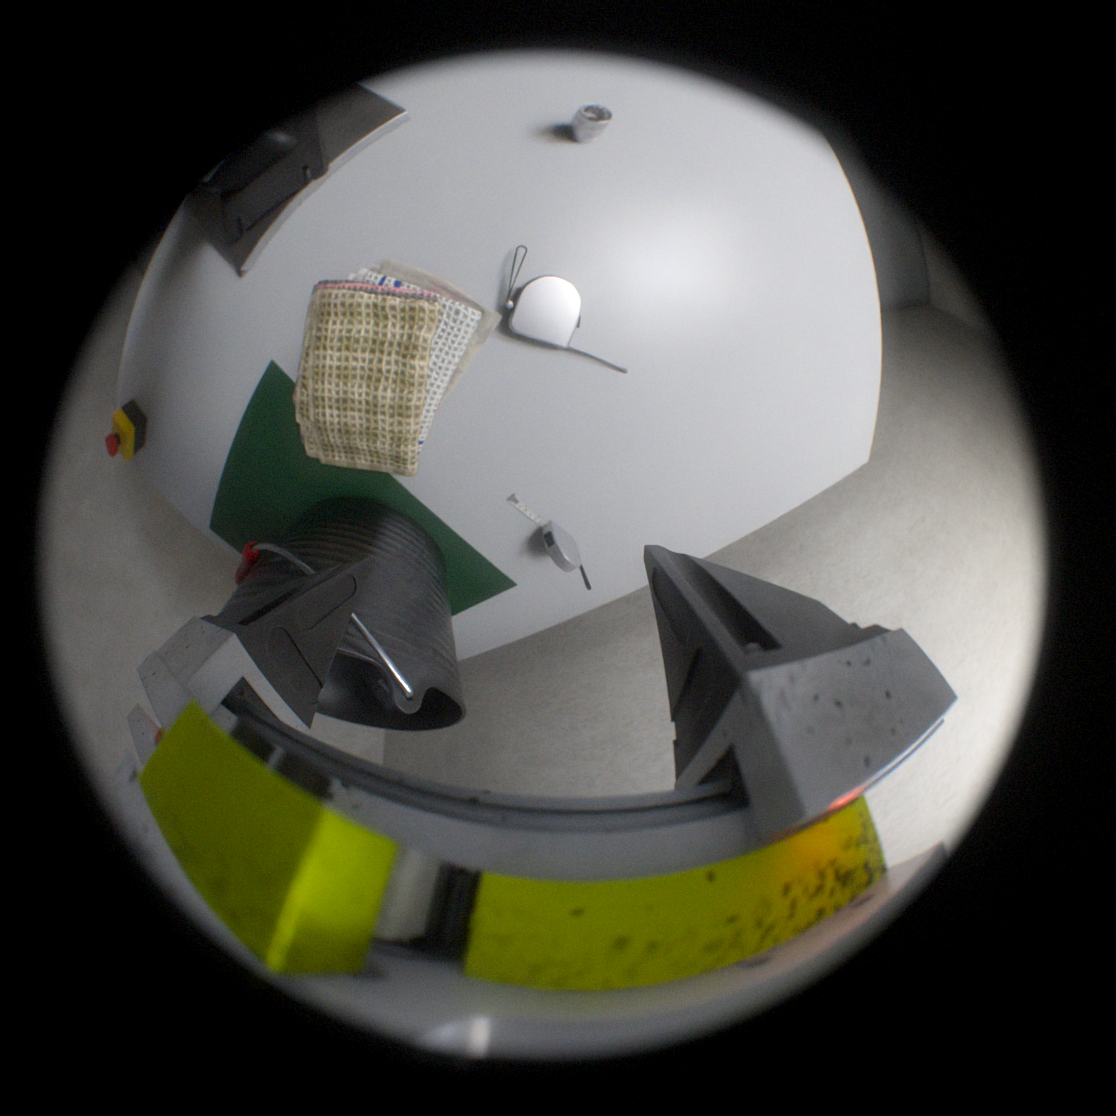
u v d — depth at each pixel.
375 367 0.193
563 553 0.367
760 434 0.318
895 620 0.270
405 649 0.216
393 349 0.184
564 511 0.392
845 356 0.202
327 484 0.301
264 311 0.129
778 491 0.401
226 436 0.207
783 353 0.225
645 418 0.301
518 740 0.627
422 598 0.280
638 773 0.448
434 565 0.344
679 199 0.106
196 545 0.484
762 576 0.523
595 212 0.130
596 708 0.581
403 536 0.311
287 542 0.226
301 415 0.210
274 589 0.070
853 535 0.409
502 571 0.467
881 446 0.406
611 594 0.555
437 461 0.313
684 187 0.093
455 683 0.270
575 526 0.415
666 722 0.483
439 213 0.118
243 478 0.256
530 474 0.344
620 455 0.336
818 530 0.477
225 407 0.181
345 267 0.134
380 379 0.202
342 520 0.268
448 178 0.089
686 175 0.079
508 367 0.247
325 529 0.248
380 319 0.162
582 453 0.330
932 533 0.240
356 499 0.307
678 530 0.445
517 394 0.269
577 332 0.226
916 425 0.308
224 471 0.236
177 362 0.097
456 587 0.479
